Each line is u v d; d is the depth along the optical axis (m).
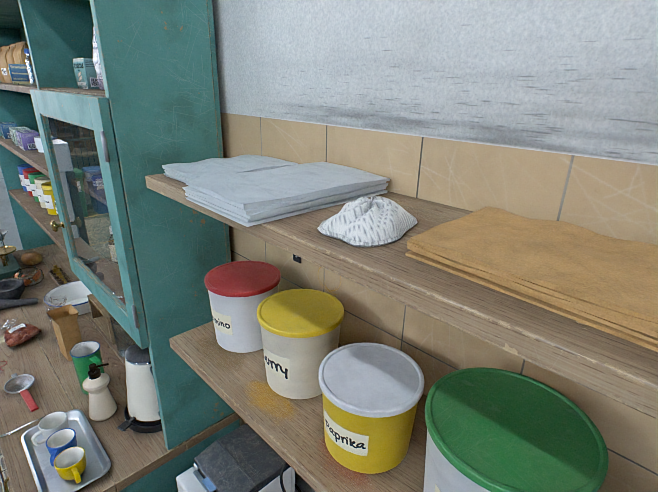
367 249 0.422
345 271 0.404
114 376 1.351
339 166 0.698
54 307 1.746
